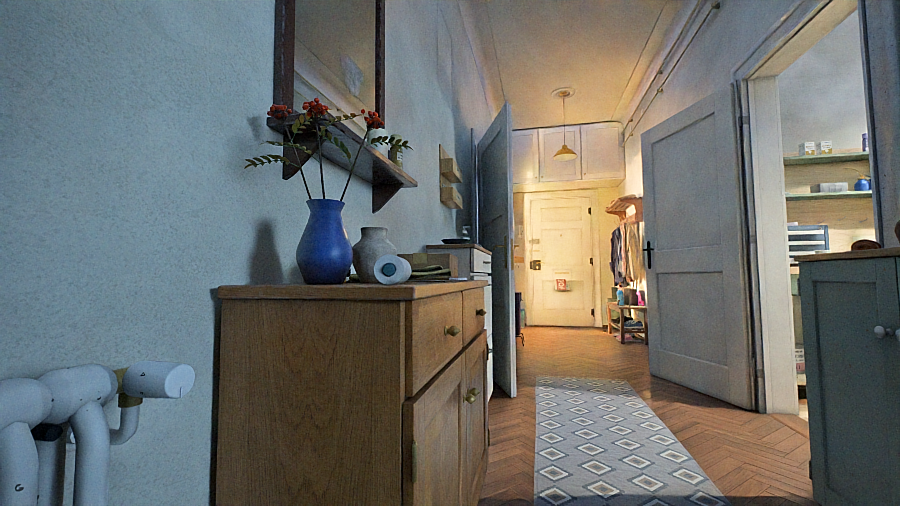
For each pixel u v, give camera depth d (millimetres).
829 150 2814
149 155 592
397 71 1680
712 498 1424
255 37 824
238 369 679
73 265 492
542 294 6486
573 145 5949
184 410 641
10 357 432
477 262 2032
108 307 531
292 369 655
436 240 2270
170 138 627
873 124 1511
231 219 749
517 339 5096
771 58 2185
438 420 771
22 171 445
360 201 1300
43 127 465
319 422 638
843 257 1141
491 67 4321
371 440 615
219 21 730
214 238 708
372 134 1227
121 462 543
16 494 332
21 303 442
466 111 3367
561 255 6457
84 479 385
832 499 1214
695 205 2775
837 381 1194
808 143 2847
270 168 862
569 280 6289
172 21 635
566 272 6306
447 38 2679
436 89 2346
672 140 3002
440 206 2382
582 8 3400
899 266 972
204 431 678
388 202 1546
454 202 2410
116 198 544
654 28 3663
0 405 336
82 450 387
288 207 921
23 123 447
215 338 706
